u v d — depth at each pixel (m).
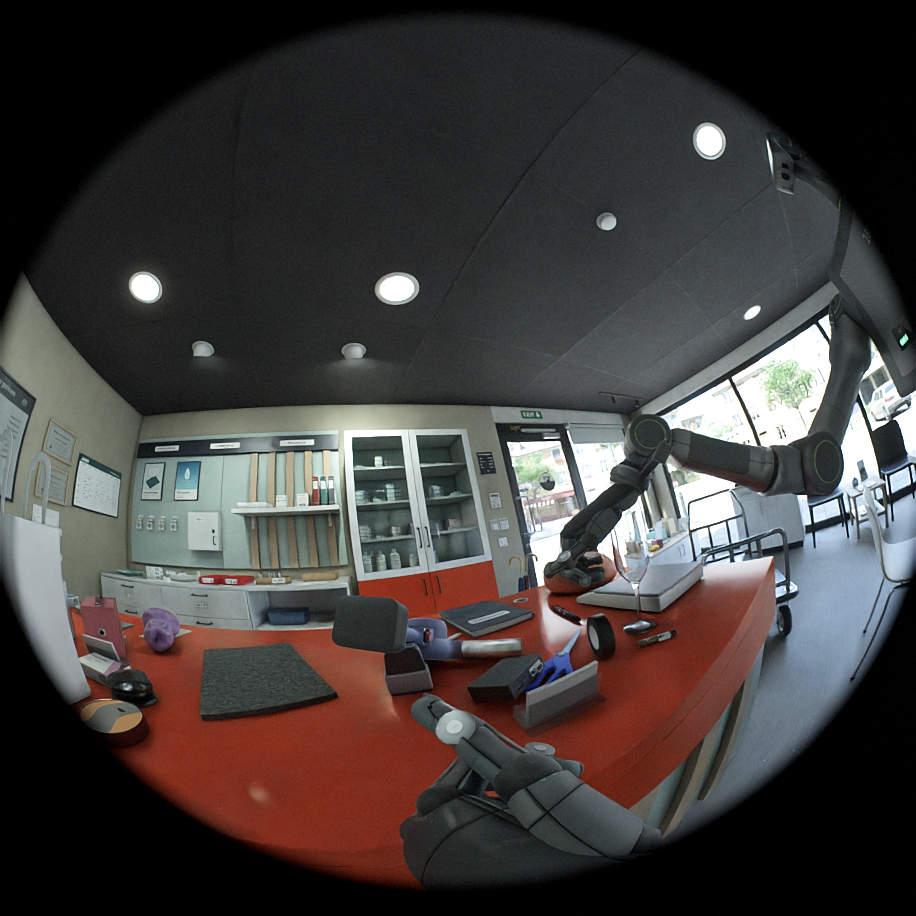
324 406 2.378
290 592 1.699
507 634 0.469
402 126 0.474
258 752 0.100
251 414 2.100
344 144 0.501
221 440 1.877
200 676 0.213
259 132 0.309
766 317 1.509
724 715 0.150
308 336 1.533
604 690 0.202
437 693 0.272
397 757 0.138
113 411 1.170
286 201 0.673
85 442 0.836
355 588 1.902
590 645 0.331
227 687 0.202
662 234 0.968
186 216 0.493
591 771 0.086
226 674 0.239
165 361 1.223
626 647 0.285
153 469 1.533
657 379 2.836
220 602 1.150
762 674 0.414
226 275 0.902
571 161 0.642
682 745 0.101
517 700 0.230
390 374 2.145
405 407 2.653
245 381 1.762
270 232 0.790
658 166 0.551
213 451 1.818
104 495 1.023
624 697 0.175
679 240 0.979
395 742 0.163
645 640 0.269
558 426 3.310
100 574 0.772
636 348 2.169
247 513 1.640
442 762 0.131
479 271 1.302
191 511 1.597
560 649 0.348
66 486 0.602
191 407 1.819
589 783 0.076
